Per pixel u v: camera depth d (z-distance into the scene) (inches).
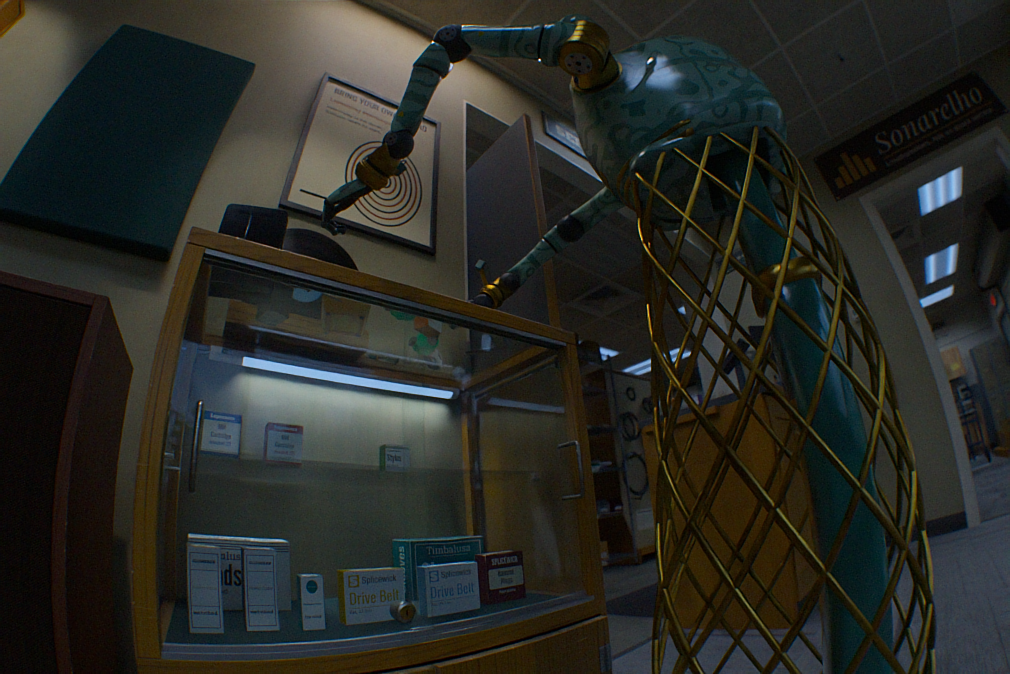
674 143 22.50
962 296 205.37
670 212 27.77
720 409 63.21
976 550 43.11
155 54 32.19
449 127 64.35
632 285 173.97
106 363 16.46
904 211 126.40
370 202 48.79
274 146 42.55
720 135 21.33
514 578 30.77
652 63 23.90
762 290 17.50
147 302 29.26
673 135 22.67
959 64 63.58
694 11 67.58
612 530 150.18
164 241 29.86
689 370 18.22
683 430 67.60
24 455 10.46
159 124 31.51
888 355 80.83
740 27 69.82
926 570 11.68
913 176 77.94
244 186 38.76
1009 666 14.30
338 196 27.44
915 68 69.46
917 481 12.85
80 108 25.44
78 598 11.09
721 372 25.87
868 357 17.84
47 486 10.86
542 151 83.00
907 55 66.76
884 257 84.16
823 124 92.91
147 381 27.60
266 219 28.16
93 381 14.56
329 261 39.03
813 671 31.11
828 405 16.57
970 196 112.92
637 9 68.13
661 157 22.79
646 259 22.86
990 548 40.50
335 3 57.58
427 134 59.82
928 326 73.32
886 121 83.85
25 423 10.87
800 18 65.21
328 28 54.48
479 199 59.42
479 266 41.96
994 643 18.58
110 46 28.20
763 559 51.91
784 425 62.16
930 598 10.61
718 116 21.10
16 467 10.03
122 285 27.96
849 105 85.43
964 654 20.12
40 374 11.93
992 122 59.19
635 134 24.34
